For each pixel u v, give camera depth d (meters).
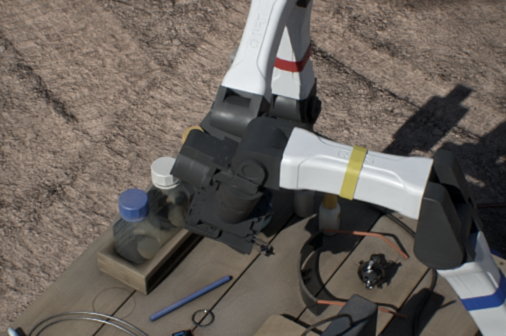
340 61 3.325
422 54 3.339
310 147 1.622
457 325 1.973
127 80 3.287
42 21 3.459
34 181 3.044
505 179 3.022
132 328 1.979
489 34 3.390
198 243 2.097
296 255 2.077
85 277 2.052
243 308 2.003
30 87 3.276
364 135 3.133
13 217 2.965
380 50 3.353
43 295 2.028
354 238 2.100
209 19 3.452
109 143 3.128
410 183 1.582
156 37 3.405
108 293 2.028
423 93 3.234
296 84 2.090
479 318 1.716
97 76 3.300
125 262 2.012
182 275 2.051
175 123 3.173
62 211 2.974
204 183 1.689
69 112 3.208
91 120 3.186
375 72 3.291
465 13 3.453
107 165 3.076
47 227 2.940
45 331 1.978
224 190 1.694
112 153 3.104
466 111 3.186
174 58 3.343
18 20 3.464
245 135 1.646
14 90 3.269
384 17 3.446
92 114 3.201
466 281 1.670
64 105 3.226
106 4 3.505
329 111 3.195
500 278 1.690
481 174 3.035
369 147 3.104
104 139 3.138
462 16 3.444
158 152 3.103
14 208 2.985
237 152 1.626
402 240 2.094
